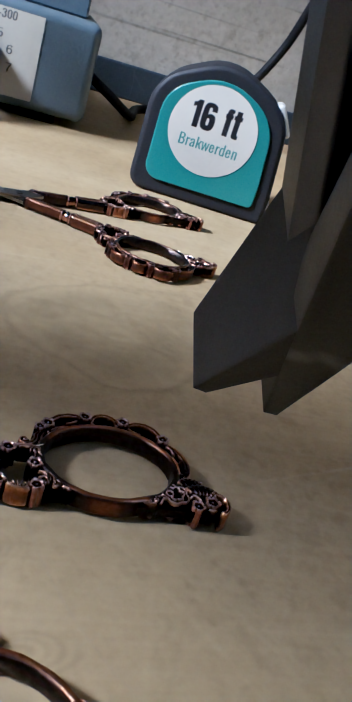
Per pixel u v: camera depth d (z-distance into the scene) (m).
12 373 0.174
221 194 0.364
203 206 0.370
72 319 0.211
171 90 0.345
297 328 0.055
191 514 0.140
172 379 0.196
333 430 0.197
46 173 0.342
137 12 0.607
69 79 0.429
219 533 0.144
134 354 0.202
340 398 0.216
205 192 0.365
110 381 0.185
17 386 0.170
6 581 0.117
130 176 0.369
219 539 0.142
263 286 0.062
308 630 0.127
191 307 0.246
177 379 0.197
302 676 0.118
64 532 0.131
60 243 0.264
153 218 0.318
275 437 0.184
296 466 0.175
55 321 0.206
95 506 0.135
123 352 0.201
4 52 0.415
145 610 0.120
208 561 0.136
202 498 0.145
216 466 0.165
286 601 0.132
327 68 0.053
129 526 0.138
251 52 0.640
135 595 0.123
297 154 0.060
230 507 0.143
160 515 0.140
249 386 0.206
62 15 0.413
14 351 0.184
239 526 0.148
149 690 0.107
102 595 0.121
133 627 0.117
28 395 0.168
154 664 0.111
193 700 0.108
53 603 0.116
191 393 0.192
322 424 0.198
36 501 0.133
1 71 0.420
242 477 0.164
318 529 0.155
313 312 0.052
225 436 0.178
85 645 0.111
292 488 0.166
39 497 0.133
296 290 0.057
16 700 0.099
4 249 0.243
